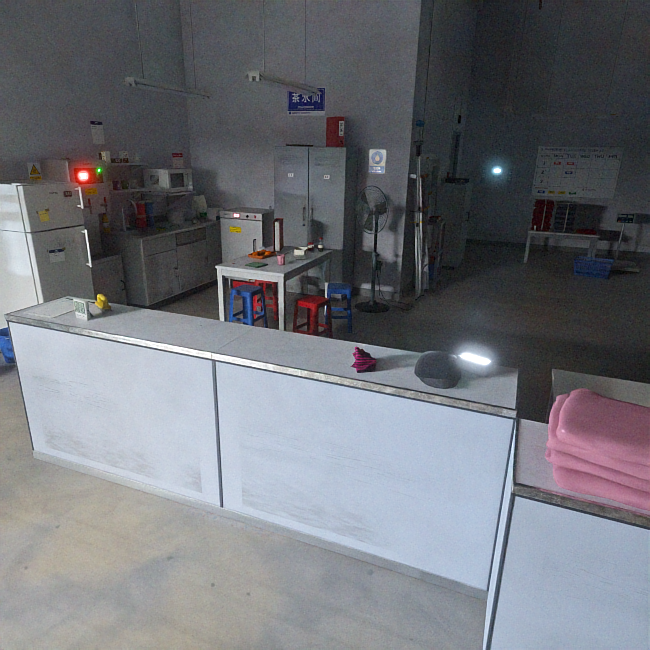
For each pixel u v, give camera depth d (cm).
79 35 494.3
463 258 880.5
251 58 604.8
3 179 443.0
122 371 250.7
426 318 561.2
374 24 543.8
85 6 496.5
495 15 888.7
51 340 263.1
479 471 194.3
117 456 271.8
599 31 842.5
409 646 190.9
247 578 218.7
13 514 254.1
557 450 139.6
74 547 234.0
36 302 426.6
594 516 135.9
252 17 589.8
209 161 667.6
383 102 564.0
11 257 421.0
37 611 202.5
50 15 464.0
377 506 217.5
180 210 626.9
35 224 407.6
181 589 212.9
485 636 174.3
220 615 201.6
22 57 444.8
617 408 145.7
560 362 451.1
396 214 596.4
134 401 254.1
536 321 559.2
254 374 220.7
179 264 593.7
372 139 580.6
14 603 205.9
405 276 644.7
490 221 993.0
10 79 437.5
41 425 288.0
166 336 243.6
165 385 242.7
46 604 205.5
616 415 141.8
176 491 262.8
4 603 205.9
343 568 224.9
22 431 326.1
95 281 504.8
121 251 543.9
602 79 860.0
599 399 150.7
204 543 237.3
